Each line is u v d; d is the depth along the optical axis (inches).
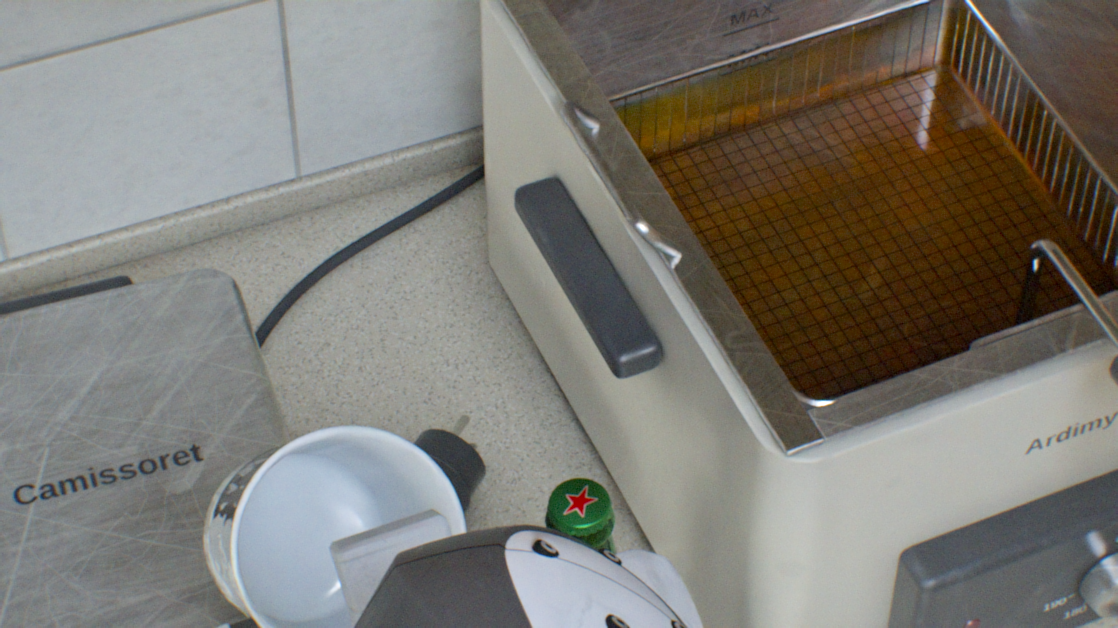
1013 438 43.68
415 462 38.46
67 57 50.20
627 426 48.41
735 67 52.37
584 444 51.75
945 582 44.43
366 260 54.69
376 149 55.20
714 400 43.38
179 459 46.11
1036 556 44.99
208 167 53.72
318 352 53.15
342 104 53.87
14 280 53.65
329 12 51.92
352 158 55.12
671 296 43.82
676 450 46.14
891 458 42.55
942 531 44.90
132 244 54.19
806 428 41.86
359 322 53.64
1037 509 45.27
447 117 55.31
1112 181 49.22
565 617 26.97
